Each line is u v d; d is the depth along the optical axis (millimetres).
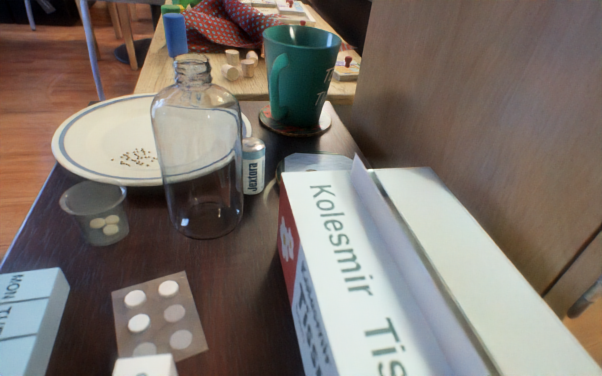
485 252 208
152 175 324
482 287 188
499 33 261
